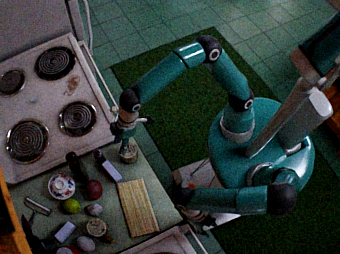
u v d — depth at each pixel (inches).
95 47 106.82
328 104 36.06
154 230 38.36
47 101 50.93
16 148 44.18
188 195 29.44
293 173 31.01
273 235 67.83
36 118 48.64
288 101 29.67
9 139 45.95
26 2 50.01
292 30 118.70
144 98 31.68
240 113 42.87
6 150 44.10
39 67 54.92
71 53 58.05
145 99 31.83
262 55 108.21
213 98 95.13
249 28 117.09
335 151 83.97
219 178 43.50
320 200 73.54
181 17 118.66
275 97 96.36
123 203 40.75
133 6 121.86
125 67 101.28
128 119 32.87
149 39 110.16
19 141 46.85
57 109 50.05
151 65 102.28
